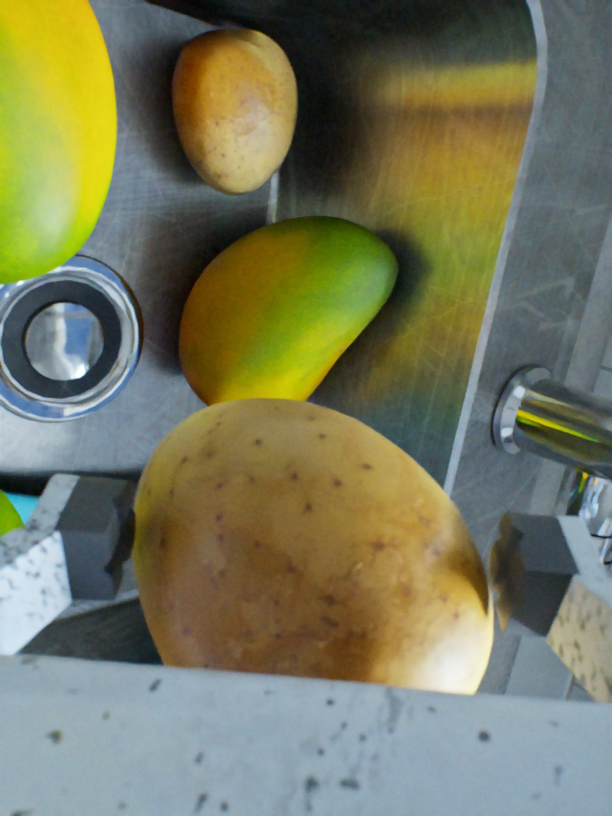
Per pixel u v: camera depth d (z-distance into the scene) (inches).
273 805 2.91
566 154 13.56
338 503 4.69
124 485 5.08
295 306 14.09
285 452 4.87
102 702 3.24
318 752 3.11
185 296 16.80
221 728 3.17
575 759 3.17
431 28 13.14
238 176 14.51
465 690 4.97
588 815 2.97
